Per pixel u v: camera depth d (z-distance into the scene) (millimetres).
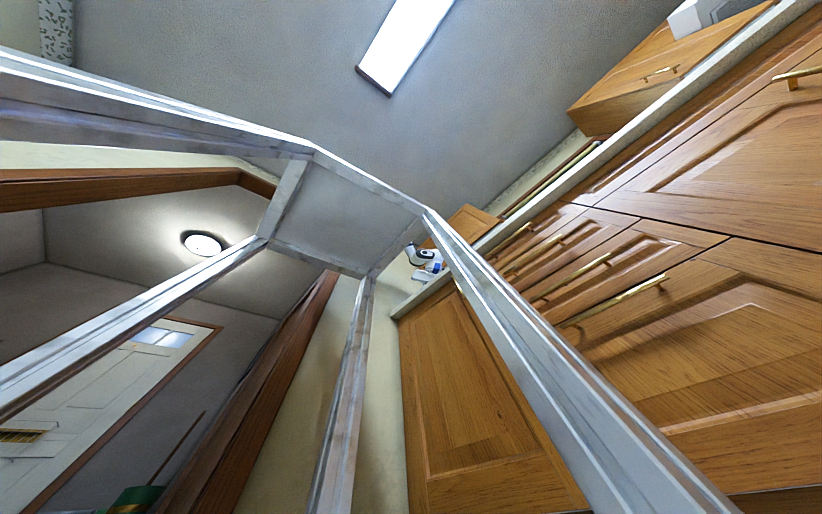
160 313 331
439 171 1986
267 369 603
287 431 472
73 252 2182
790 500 231
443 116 1715
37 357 221
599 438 100
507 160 1976
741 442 239
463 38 1443
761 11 833
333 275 1052
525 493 345
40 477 1314
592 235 537
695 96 545
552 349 137
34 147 743
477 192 2150
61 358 229
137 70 1405
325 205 590
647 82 1073
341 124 1690
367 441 540
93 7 1231
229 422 1254
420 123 1732
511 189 2067
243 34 1346
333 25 1355
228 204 2010
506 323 183
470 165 1976
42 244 2087
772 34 486
